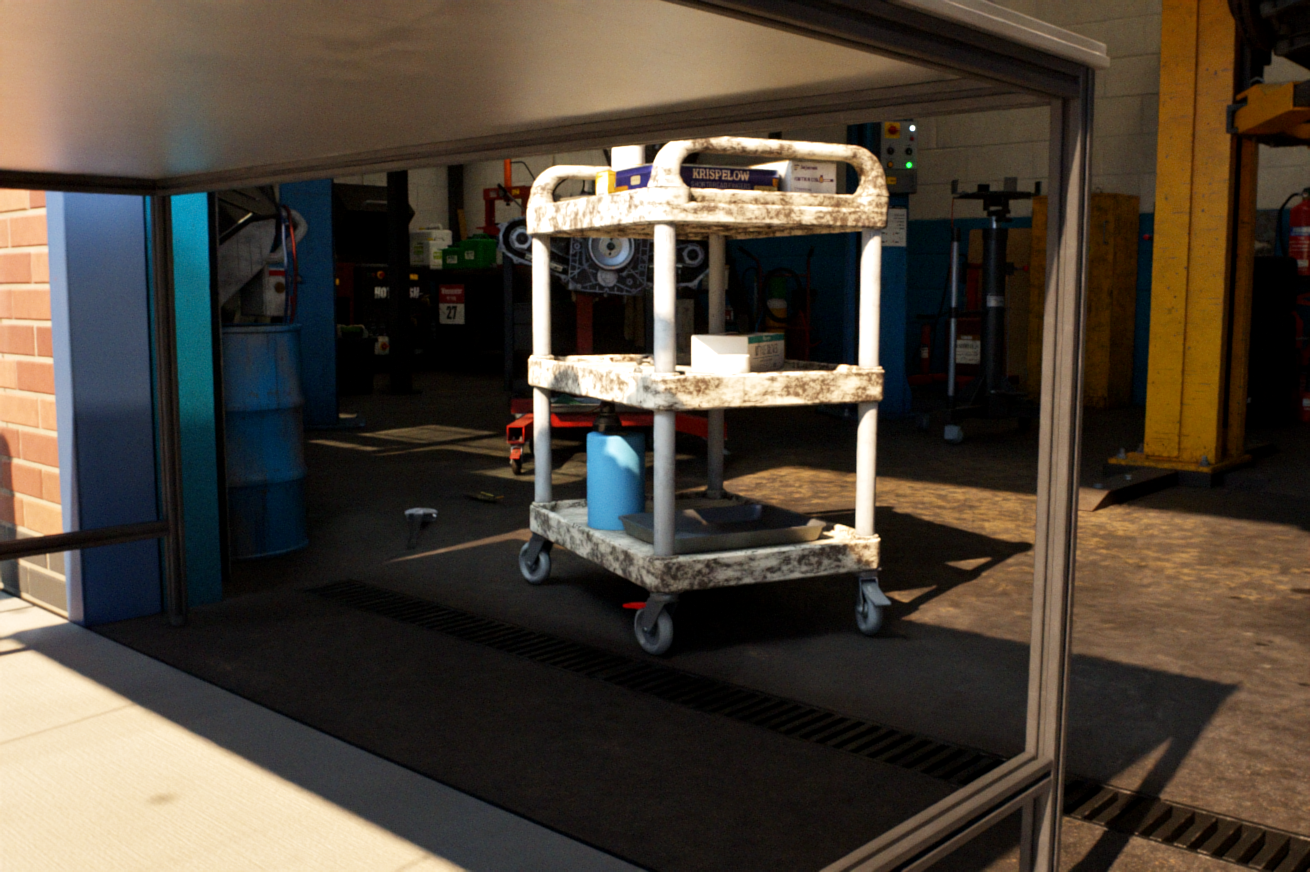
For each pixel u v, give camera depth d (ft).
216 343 9.294
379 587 9.339
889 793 5.532
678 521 8.680
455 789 5.612
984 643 7.890
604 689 6.978
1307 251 21.317
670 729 6.345
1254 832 5.091
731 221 7.332
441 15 3.149
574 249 15.509
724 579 7.581
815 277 28.930
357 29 3.315
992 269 18.511
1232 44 13.737
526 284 35.555
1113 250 22.941
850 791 5.556
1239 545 10.907
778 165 7.796
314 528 11.602
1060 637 4.002
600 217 7.850
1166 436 14.598
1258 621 8.385
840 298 28.520
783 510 8.718
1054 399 3.961
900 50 3.065
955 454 16.938
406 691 6.923
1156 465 14.531
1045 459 3.976
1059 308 3.923
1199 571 9.896
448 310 33.295
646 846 5.002
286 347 10.298
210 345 8.657
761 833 5.124
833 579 9.637
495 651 7.700
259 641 7.878
